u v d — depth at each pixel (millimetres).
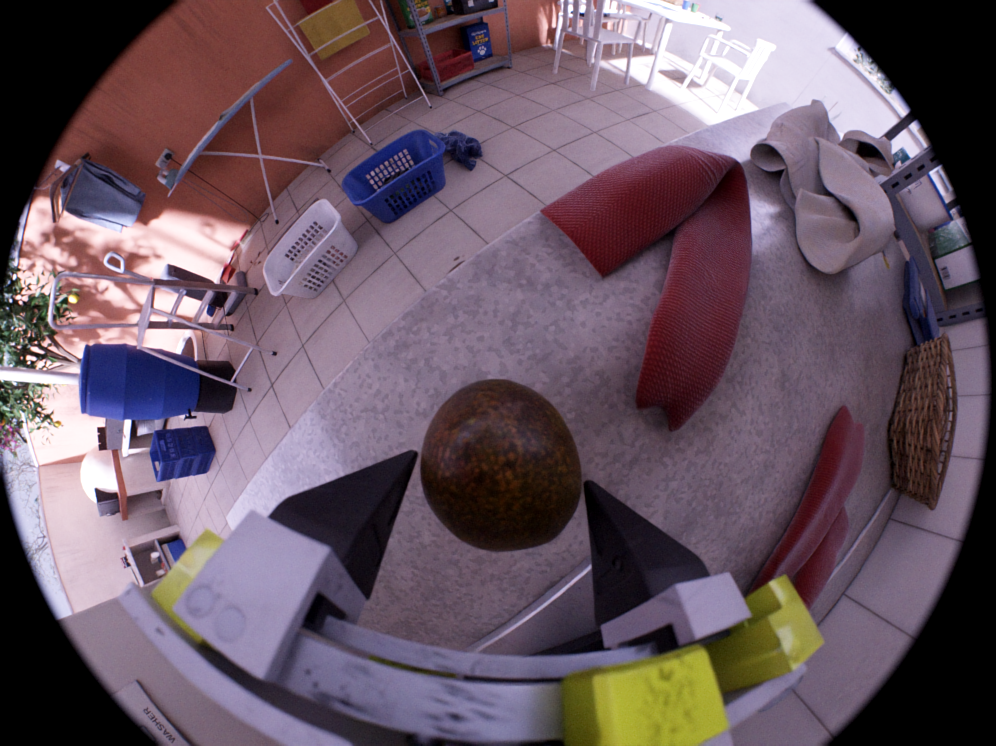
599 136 1073
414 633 144
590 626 117
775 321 123
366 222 1223
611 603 54
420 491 151
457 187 1158
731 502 121
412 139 979
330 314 1203
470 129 1193
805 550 85
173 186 545
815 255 107
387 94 1228
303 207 1340
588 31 658
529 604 135
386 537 69
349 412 161
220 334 897
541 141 1118
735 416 126
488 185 1134
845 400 102
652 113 1035
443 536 147
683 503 127
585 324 144
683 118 999
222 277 1459
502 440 73
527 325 149
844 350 105
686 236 119
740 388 126
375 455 157
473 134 1185
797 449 113
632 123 1050
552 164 1096
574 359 144
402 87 1231
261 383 1260
